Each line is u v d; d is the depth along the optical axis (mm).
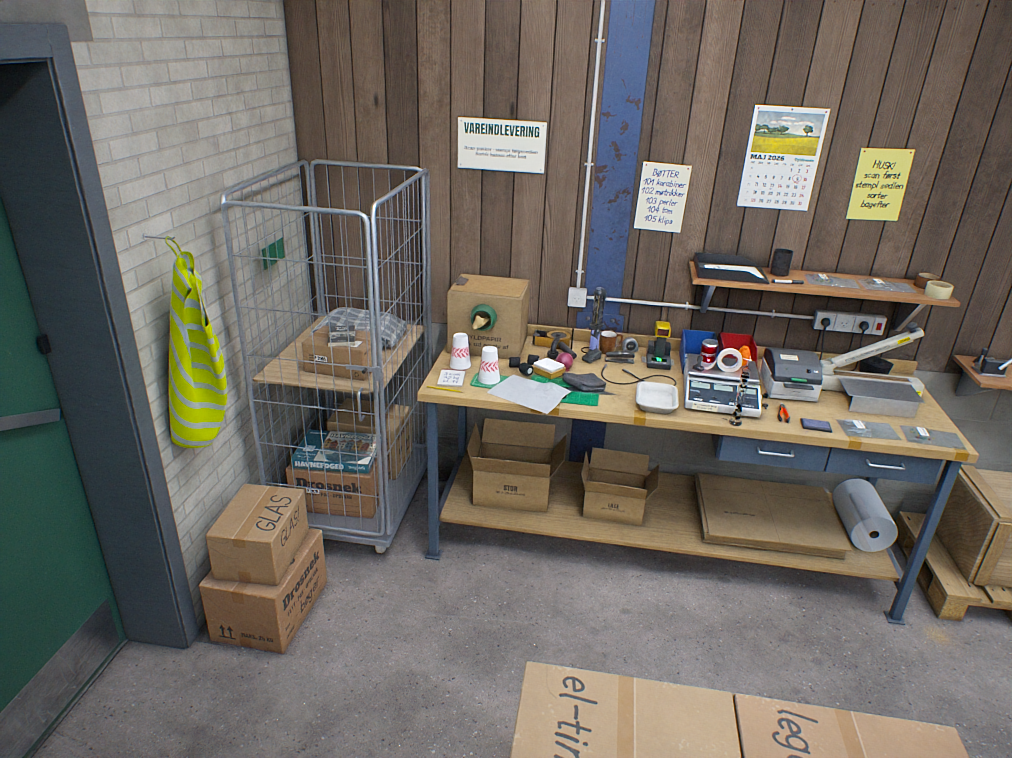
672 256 3271
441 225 3375
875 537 3180
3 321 2098
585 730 1830
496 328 3195
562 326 3509
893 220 3049
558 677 1975
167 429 2539
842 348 3338
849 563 3134
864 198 3028
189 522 2745
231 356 2928
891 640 3003
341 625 2955
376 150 3267
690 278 3303
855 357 3026
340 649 2843
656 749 1790
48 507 2352
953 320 3200
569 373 3101
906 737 1849
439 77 3082
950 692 2775
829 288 2986
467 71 3055
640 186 3150
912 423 2865
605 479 3472
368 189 3354
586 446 3787
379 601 3085
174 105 2385
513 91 3062
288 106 3194
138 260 2286
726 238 3196
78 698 2594
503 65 3022
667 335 3189
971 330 3209
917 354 3294
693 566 3369
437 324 3613
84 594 2569
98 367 2260
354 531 3184
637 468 3433
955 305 2896
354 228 3451
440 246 3423
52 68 1864
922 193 2989
